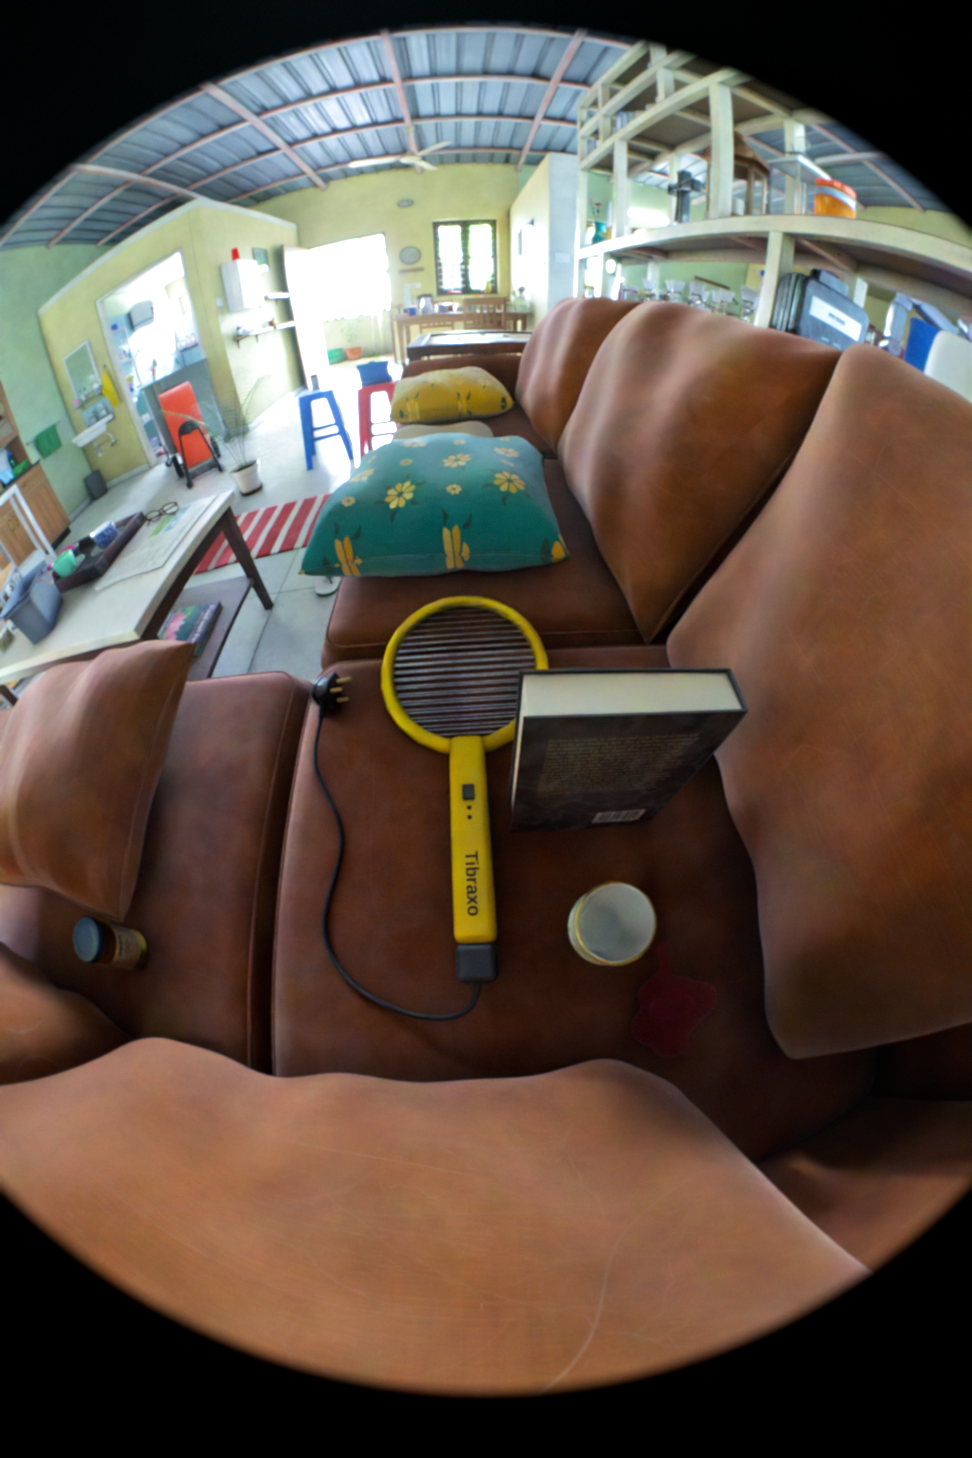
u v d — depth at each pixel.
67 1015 0.170
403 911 0.355
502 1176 0.103
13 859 0.230
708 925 0.330
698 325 0.347
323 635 1.166
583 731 0.239
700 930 0.328
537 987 0.310
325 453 2.133
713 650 0.373
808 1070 0.218
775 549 0.288
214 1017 0.279
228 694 0.513
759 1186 0.065
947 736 0.123
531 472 0.581
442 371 1.083
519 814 0.352
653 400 0.429
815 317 0.372
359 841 0.396
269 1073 0.274
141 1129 0.067
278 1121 0.125
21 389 1.114
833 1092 0.191
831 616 0.213
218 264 1.472
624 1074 0.200
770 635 0.273
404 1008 0.302
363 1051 0.276
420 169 1.768
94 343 1.445
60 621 0.651
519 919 0.347
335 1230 0.056
